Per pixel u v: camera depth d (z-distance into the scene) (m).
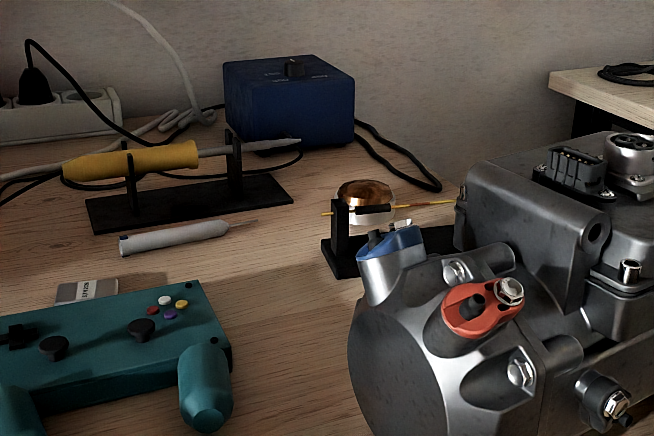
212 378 0.391
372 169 0.737
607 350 0.321
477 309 0.283
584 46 1.127
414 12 0.998
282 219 0.632
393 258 0.325
